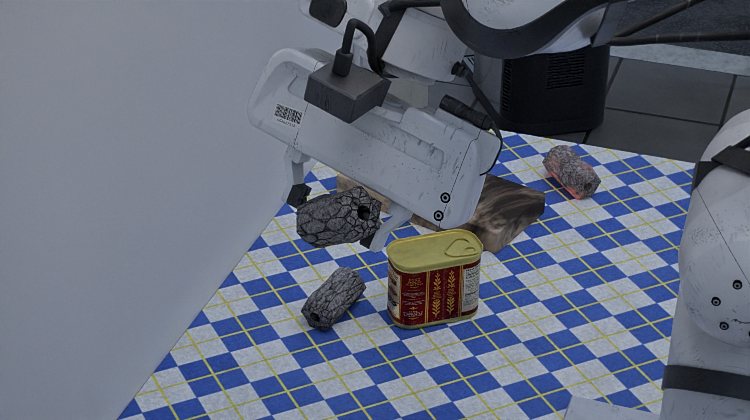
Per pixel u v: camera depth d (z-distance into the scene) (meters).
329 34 1.910
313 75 1.101
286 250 1.776
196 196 1.599
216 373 1.576
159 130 1.482
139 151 1.448
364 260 1.760
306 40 1.834
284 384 1.561
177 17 1.475
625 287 1.719
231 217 1.705
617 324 1.658
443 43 1.143
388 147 1.177
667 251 1.783
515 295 1.703
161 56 1.456
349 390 1.554
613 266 1.755
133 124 1.425
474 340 1.630
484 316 1.667
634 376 1.579
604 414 1.511
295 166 1.227
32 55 1.226
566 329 1.649
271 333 1.636
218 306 1.678
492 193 1.834
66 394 1.394
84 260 1.380
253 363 1.591
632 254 1.777
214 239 1.669
